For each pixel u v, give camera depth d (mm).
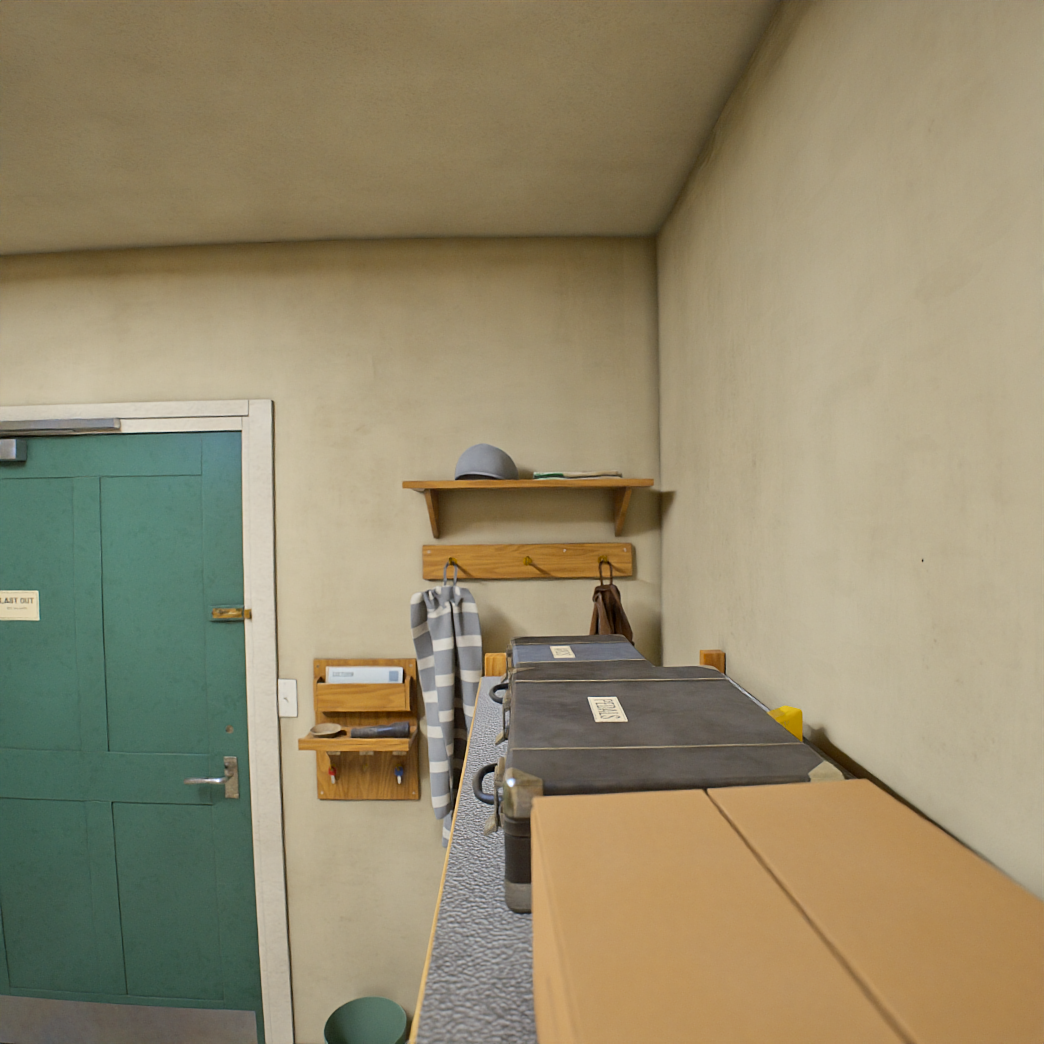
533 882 424
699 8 1006
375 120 1317
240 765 1946
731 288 1276
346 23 1033
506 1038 401
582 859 352
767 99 1059
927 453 669
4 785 1942
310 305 1929
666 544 1867
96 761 1943
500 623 1943
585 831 384
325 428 1933
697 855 353
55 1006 1950
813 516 940
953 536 628
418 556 1939
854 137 790
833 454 877
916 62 653
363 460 1935
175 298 1926
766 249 1092
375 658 1942
